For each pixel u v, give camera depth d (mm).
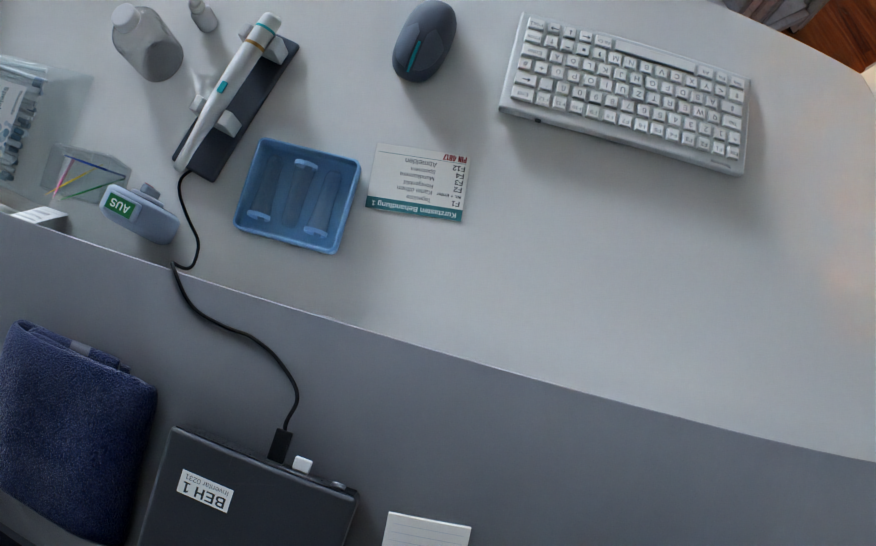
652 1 831
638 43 815
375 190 797
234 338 657
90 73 823
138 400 630
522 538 631
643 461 640
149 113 814
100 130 812
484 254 788
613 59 804
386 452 643
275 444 620
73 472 615
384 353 655
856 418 758
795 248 788
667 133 786
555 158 803
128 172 804
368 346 656
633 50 807
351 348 656
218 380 652
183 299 662
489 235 791
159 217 720
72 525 608
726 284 782
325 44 824
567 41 808
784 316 777
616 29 825
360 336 657
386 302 782
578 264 786
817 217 793
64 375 627
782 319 776
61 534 629
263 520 596
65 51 829
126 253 791
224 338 657
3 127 776
